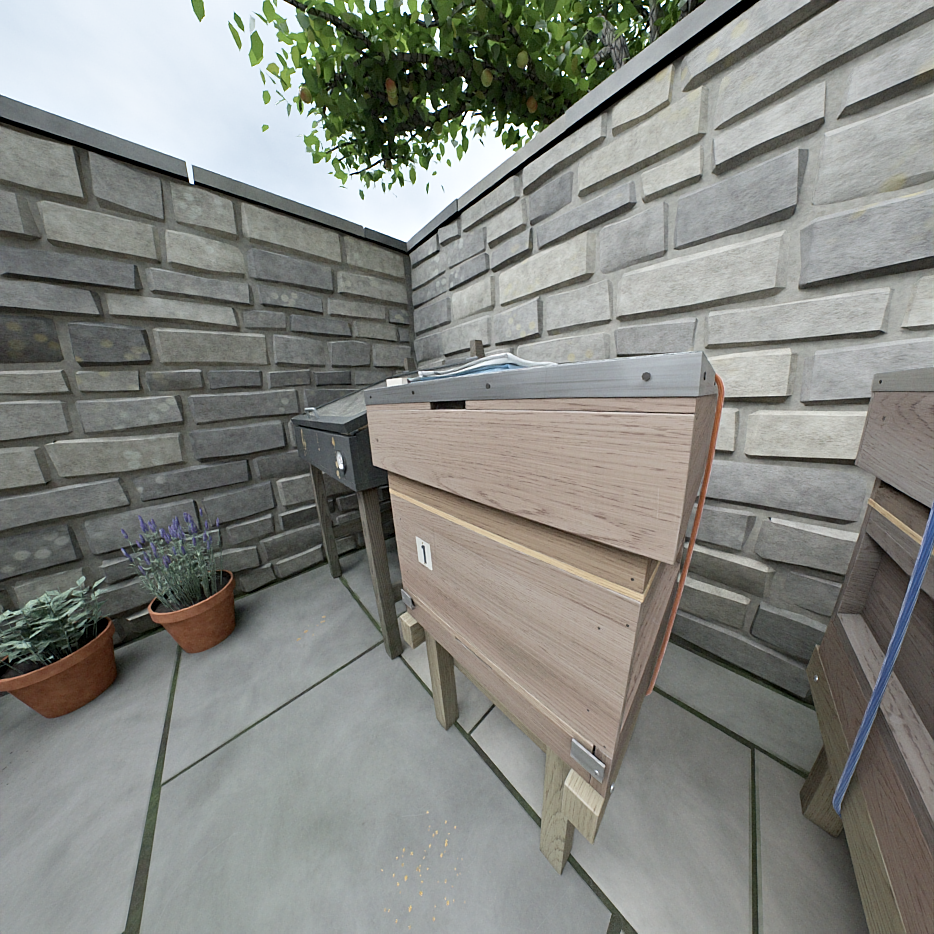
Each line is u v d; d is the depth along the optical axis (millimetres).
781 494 603
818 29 419
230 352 1006
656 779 507
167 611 801
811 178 478
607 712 261
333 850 431
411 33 913
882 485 343
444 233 1250
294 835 448
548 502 250
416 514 478
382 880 398
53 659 636
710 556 721
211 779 523
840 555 536
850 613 383
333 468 765
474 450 310
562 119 770
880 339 459
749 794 468
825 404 530
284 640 897
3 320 627
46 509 716
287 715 658
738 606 691
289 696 708
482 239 1107
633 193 701
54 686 605
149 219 801
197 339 927
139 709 656
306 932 348
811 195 483
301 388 1224
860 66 401
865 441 357
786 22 442
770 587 647
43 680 588
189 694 701
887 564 338
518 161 903
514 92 1060
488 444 292
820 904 341
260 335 1075
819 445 536
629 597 228
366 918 361
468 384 296
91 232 712
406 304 1527
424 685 748
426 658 831
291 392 1187
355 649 866
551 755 356
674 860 401
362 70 945
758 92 491
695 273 640
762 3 453
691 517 750
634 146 662
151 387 865
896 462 284
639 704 392
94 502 789
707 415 278
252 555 1134
